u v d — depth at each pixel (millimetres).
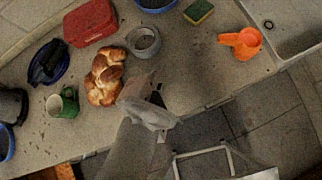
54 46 633
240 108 1327
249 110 1310
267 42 557
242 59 498
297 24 837
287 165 1155
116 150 244
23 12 566
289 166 1149
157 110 268
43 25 649
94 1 579
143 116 268
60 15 648
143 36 596
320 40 767
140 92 303
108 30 592
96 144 547
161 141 354
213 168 1271
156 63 566
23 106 616
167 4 603
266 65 498
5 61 708
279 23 860
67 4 648
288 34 837
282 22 857
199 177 1275
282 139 1208
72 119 582
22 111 611
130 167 223
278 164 1173
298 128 1196
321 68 897
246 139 1269
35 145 593
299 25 834
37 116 617
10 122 584
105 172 208
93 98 543
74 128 574
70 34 566
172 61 557
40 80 592
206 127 1348
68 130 577
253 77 499
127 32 612
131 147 246
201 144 1328
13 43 678
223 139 1252
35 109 626
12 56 707
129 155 235
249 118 1297
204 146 1320
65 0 624
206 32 557
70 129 576
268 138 1234
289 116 1232
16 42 660
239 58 500
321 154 1104
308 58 989
